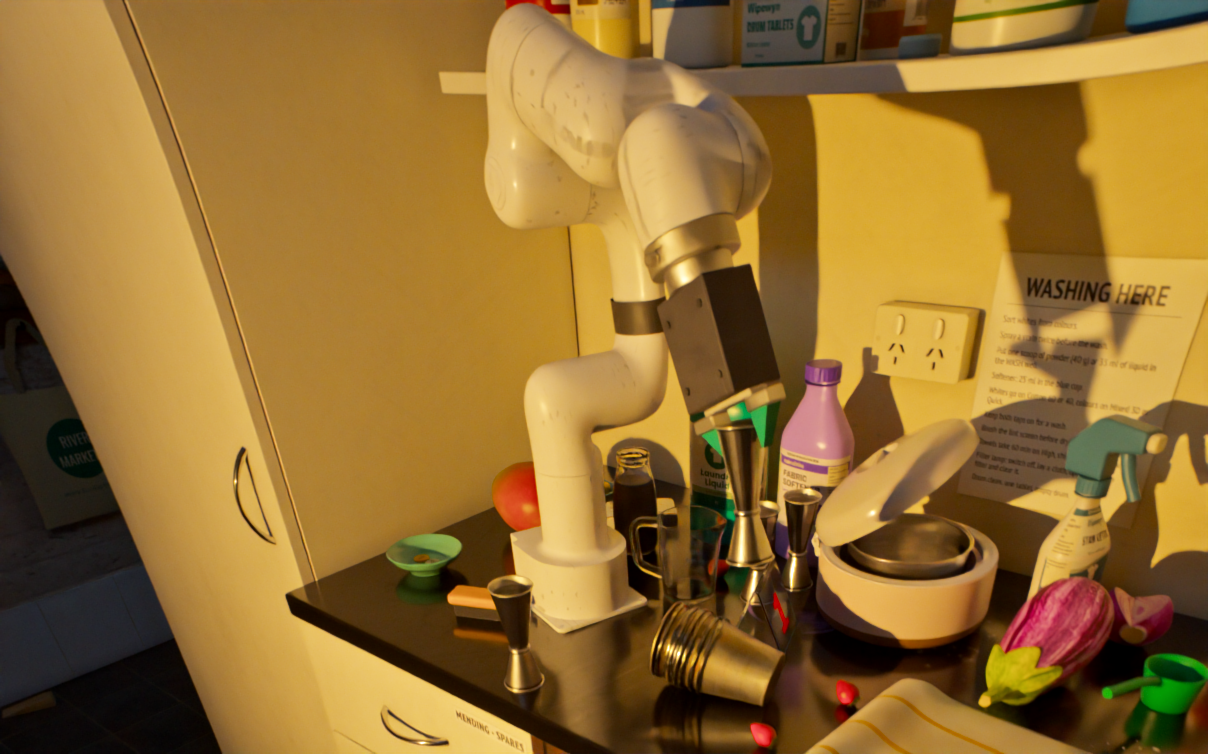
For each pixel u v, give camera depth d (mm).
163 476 1328
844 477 1132
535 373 972
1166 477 1017
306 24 1009
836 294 1153
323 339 1126
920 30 915
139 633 2818
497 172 868
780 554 1226
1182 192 902
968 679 971
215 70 958
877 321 1101
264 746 1618
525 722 955
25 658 2608
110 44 912
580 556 1065
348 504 1228
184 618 1556
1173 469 1009
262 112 999
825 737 893
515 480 1245
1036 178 966
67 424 2452
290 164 1034
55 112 1030
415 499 1310
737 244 726
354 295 1138
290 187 1041
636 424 1461
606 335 1416
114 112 963
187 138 955
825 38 894
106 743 2456
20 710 2571
